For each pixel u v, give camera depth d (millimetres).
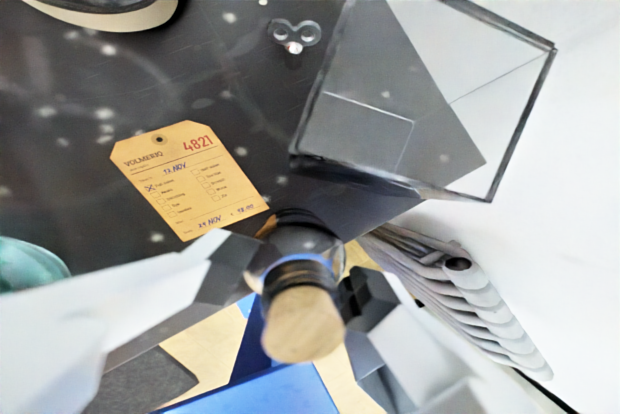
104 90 108
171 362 957
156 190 117
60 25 102
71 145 108
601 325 261
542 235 236
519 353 297
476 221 315
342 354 1124
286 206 132
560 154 166
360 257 1076
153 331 126
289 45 104
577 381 424
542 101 151
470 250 394
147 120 113
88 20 93
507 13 134
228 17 114
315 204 135
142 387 948
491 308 272
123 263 119
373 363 596
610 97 124
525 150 185
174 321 128
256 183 127
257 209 128
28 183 107
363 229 144
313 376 327
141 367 936
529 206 222
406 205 147
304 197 134
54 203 110
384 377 768
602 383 354
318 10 122
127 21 95
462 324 347
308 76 125
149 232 119
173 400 986
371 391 620
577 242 208
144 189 116
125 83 109
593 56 119
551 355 435
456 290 292
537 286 309
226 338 997
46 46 102
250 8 116
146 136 113
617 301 219
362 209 142
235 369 442
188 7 110
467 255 299
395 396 698
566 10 115
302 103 127
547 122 158
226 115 120
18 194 106
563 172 173
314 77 126
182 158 118
